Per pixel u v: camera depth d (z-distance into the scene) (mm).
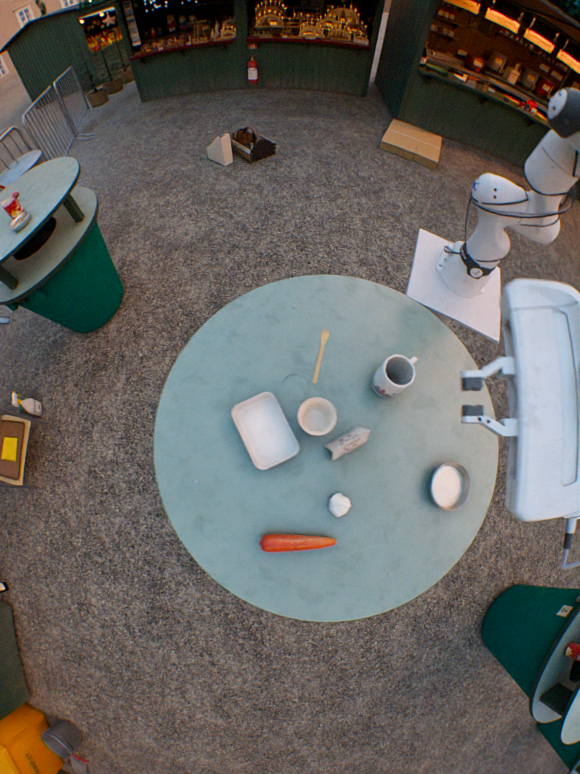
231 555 577
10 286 991
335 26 1896
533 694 607
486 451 643
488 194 476
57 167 941
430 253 840
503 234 576
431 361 697
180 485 610
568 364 169
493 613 1295
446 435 651
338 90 2834
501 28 1279
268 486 616
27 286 1018
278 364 683
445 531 595
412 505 610
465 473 607
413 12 1220
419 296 793
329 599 556
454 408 668
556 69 1463
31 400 1539
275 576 568
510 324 198
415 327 719
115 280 1660
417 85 2014
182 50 2062
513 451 206
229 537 586
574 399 165
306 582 566
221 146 2026
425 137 2427
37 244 1295
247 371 677
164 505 598
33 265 1050
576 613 708
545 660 667
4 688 812
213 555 575
